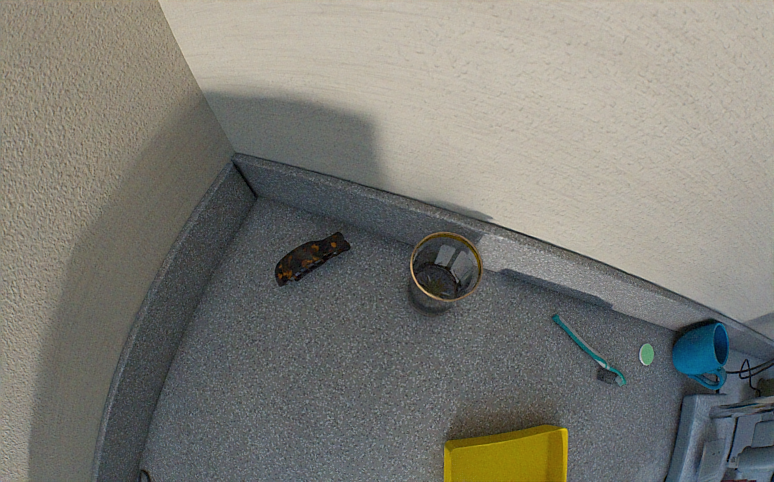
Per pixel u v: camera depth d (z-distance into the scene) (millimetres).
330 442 301
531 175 240
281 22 180
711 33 55
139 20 156
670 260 234
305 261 365
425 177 304
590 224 258
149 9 158
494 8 128
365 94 230
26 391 96
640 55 103
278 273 376
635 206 206
